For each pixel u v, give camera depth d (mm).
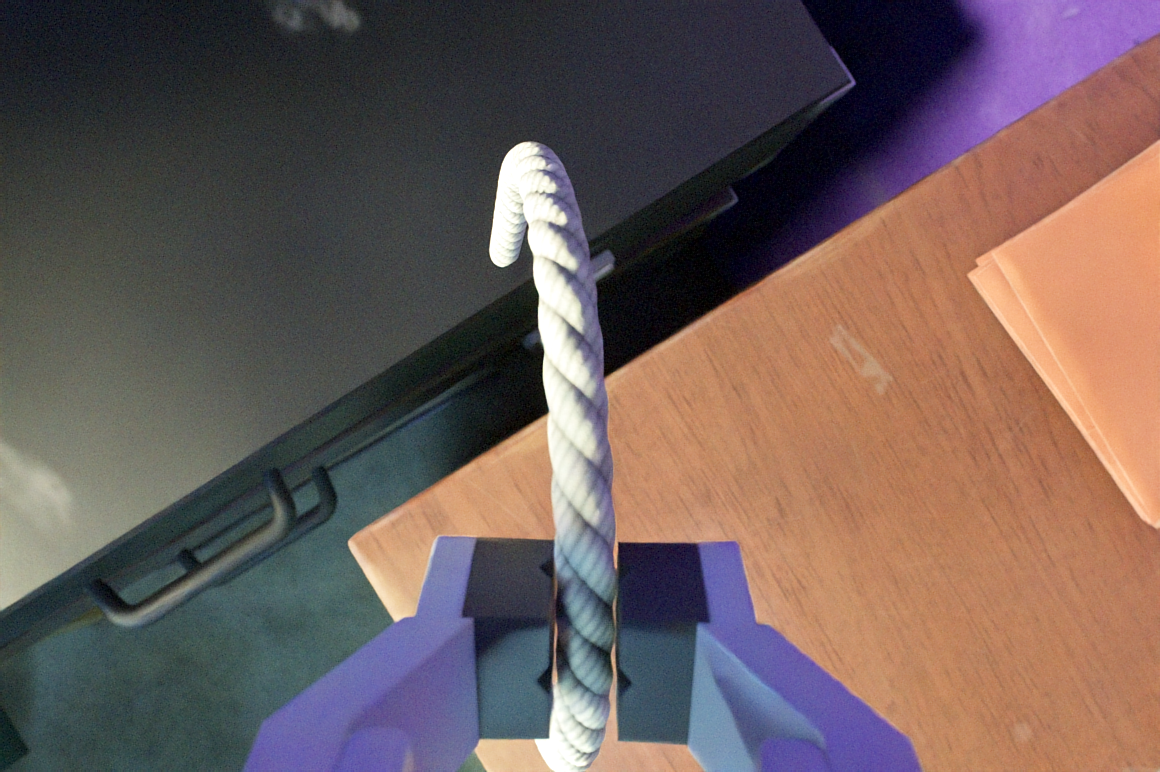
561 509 109
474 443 1190
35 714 1113
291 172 449
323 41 455
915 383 417
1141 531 424
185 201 443
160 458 434
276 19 453
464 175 458
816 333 414
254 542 525
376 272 450
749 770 98
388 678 93
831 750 84
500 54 464
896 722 406
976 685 411
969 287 423
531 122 463
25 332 431
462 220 456
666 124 470
